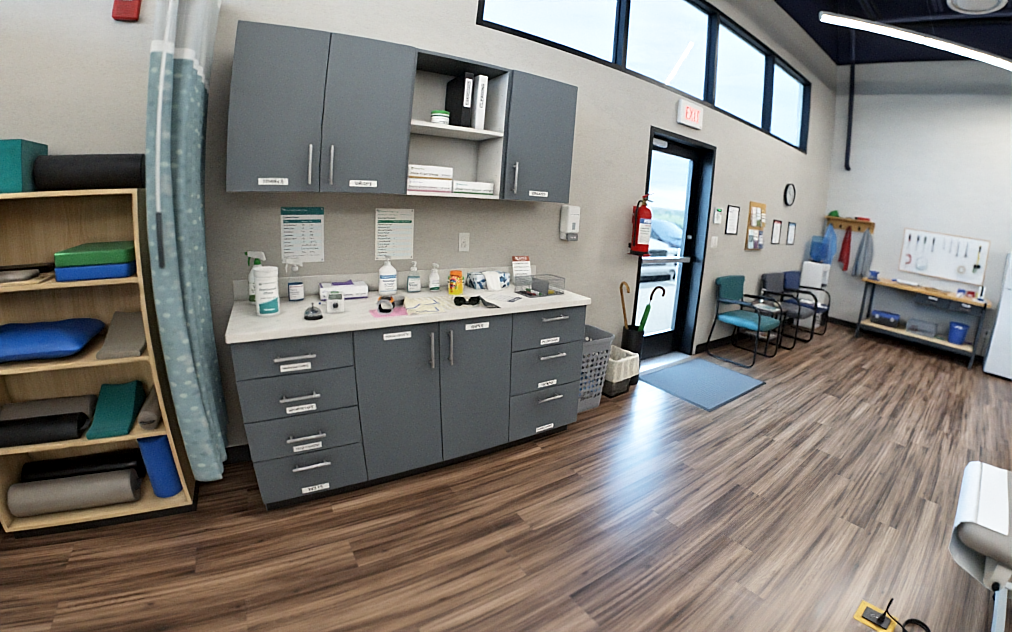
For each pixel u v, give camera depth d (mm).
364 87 1672
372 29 1890
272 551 1369
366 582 1345
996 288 4366
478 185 2230
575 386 2564
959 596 1249
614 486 2158
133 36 1190
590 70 2836
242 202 1700
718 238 4280
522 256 2762
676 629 1282
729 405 3227
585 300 2441
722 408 3170
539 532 1770
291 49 1431
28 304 1090
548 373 2404
